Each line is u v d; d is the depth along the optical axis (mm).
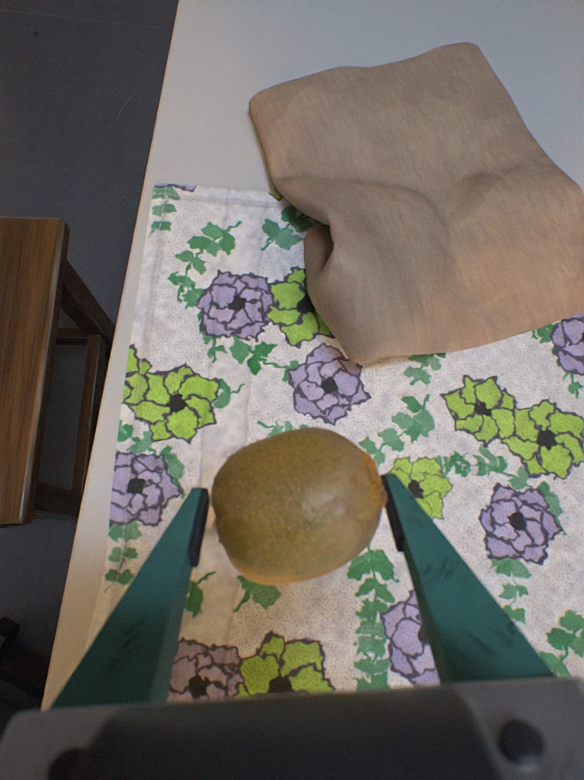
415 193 317
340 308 270
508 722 81
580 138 352
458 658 121
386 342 266
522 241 315
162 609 141
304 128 324
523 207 320
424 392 298
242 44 361
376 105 339
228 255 316
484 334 307
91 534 274
